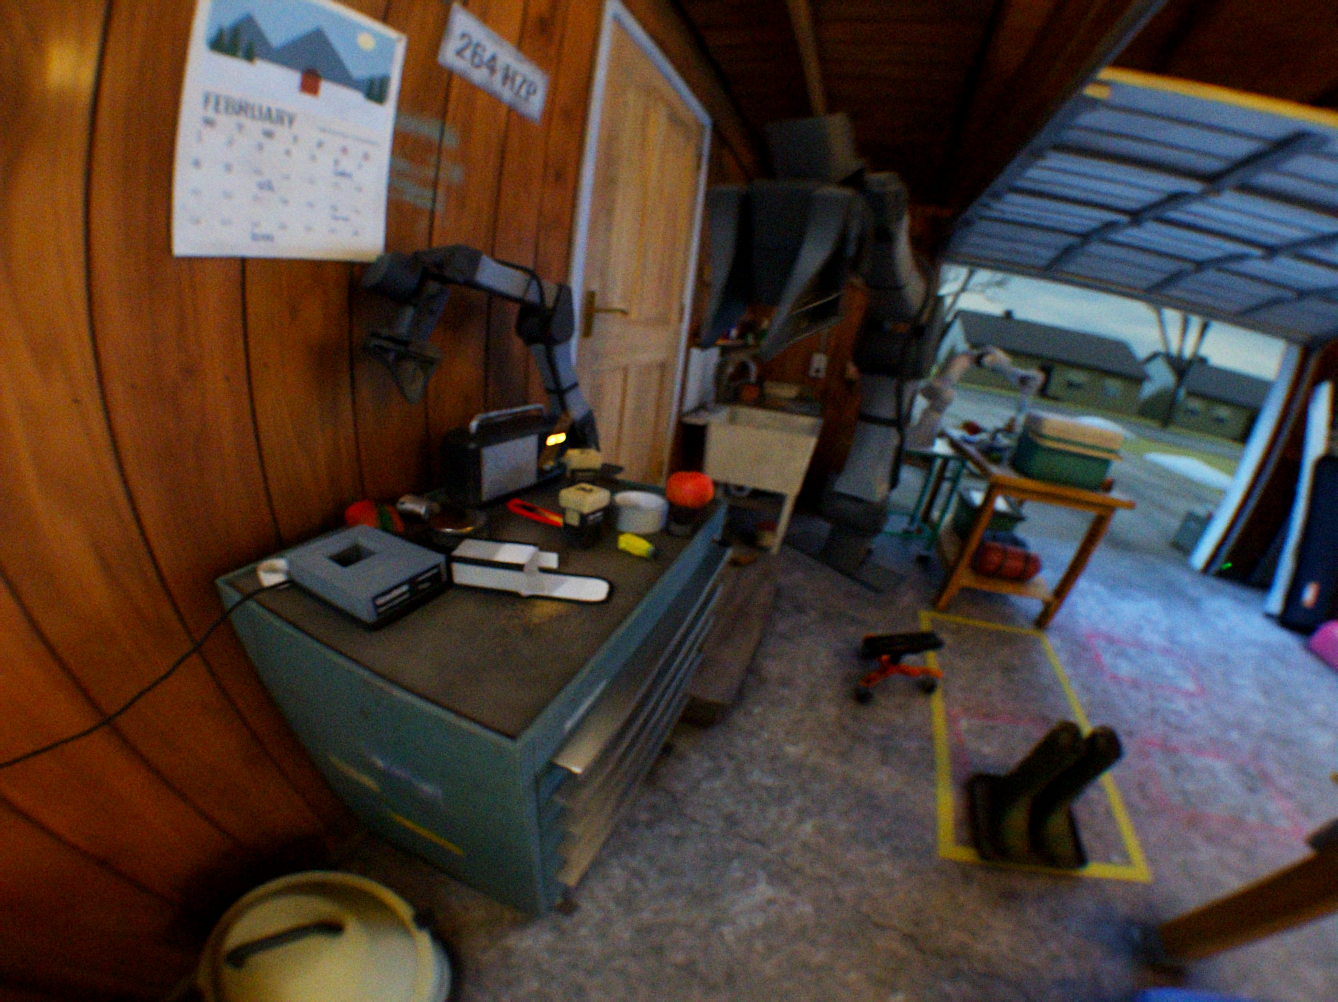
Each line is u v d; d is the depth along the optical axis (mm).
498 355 951
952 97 1336
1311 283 1136
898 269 411
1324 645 1249
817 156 267
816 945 626
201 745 492
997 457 1867
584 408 990
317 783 703
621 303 1392
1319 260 931
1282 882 305
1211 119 588
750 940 652
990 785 1022
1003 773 1063
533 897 550
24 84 174
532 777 374
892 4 861
